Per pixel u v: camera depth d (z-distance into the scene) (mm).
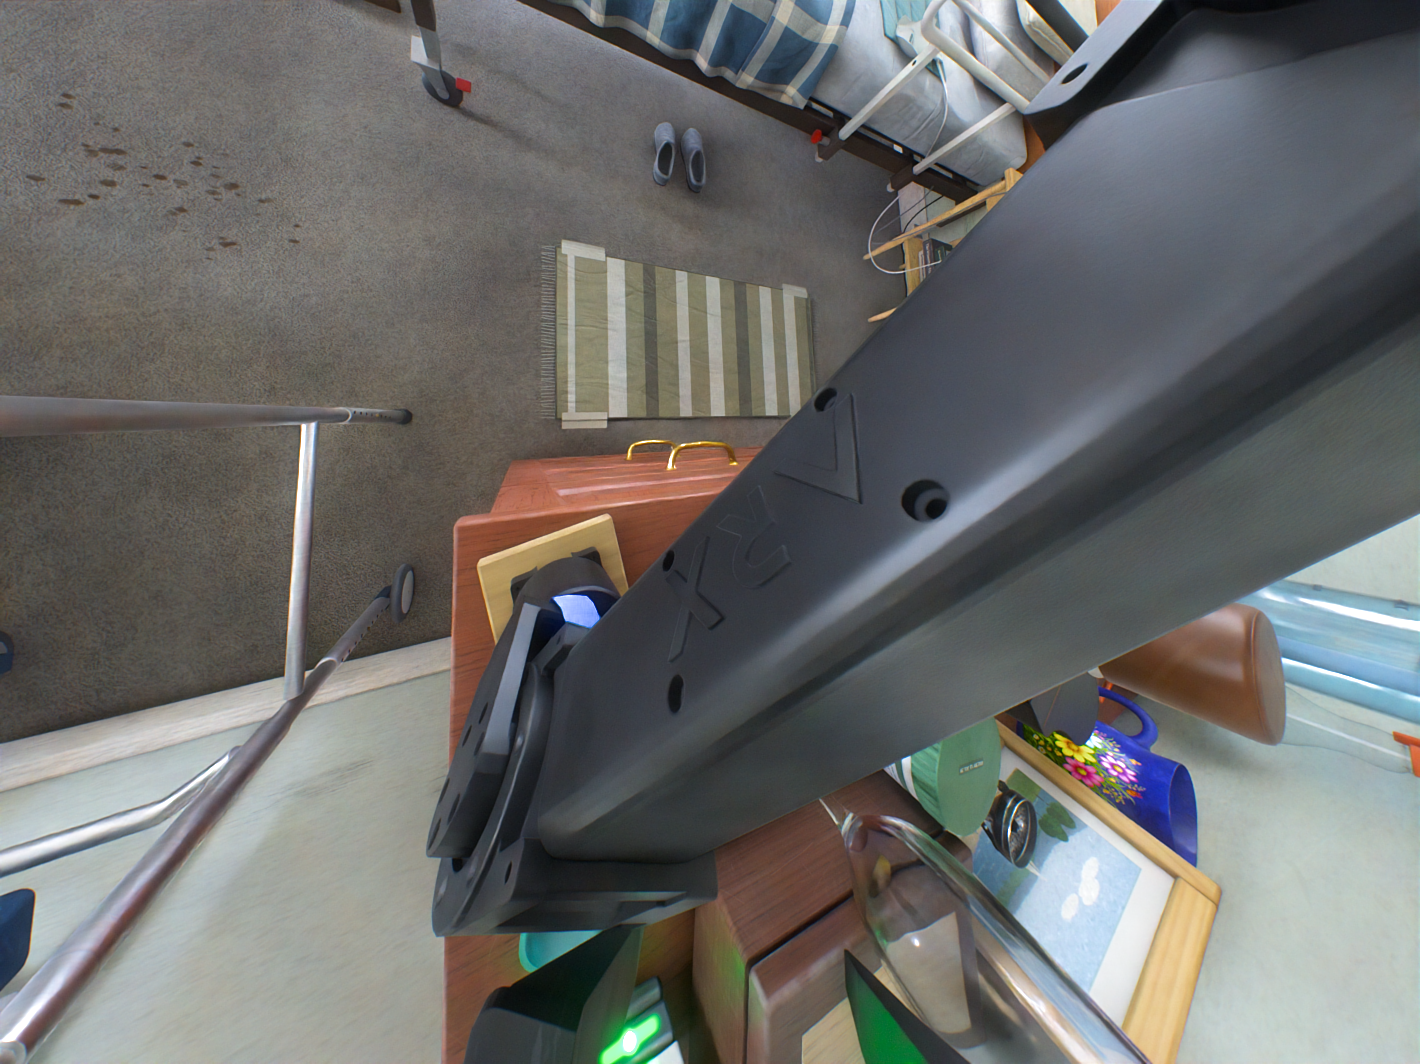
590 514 246
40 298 668
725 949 212
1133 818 353
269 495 776
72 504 662
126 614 677
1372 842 419
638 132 1264
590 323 1118
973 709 60
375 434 865
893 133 1175
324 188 866
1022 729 440
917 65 911
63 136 698
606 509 251
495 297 1010
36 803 516
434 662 797
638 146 1258
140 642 682
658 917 102
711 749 60
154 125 753
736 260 1404
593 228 1157
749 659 58
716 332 1323
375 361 878
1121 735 394
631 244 1211
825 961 199
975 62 914
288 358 810
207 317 760
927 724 61
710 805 73
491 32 1074
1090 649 52
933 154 1238
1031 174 59
